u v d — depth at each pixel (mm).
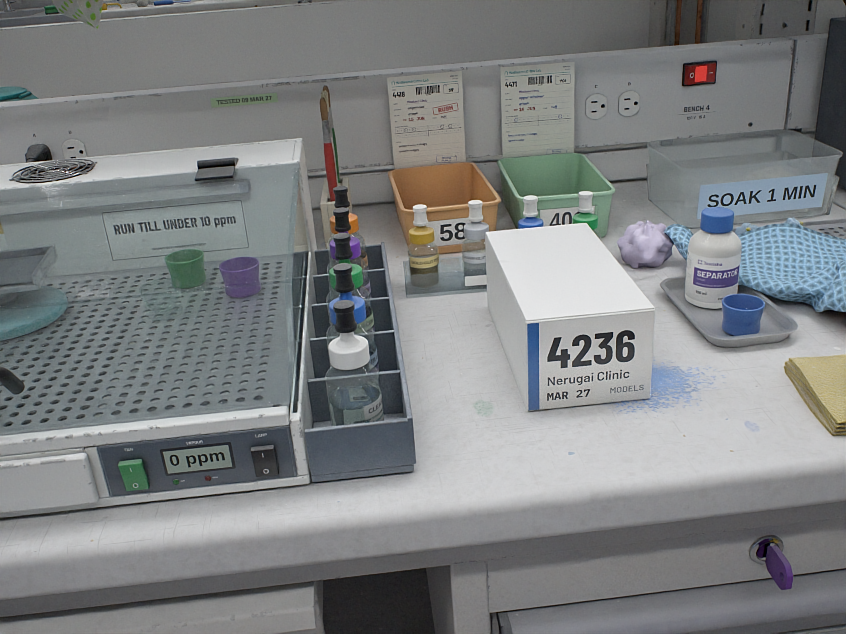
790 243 848
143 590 609
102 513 584
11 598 564
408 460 595
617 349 647
